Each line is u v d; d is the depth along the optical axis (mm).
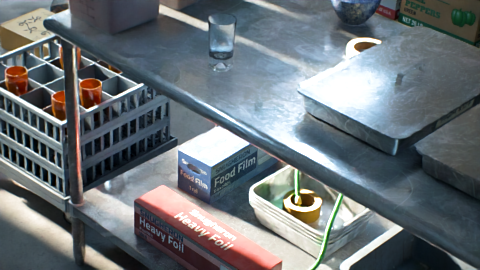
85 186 3412
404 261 2991
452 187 2219
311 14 2922
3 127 3461
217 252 2804
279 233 3064
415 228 2115
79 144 3043
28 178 3425
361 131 2334
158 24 2817
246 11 2917
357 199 2203
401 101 2393
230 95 2507
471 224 2109
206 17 2870
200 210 2964
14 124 3386
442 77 2503
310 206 3070
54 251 3352
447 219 2119
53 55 3723
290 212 3066
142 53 2669
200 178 3173
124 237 3034
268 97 2508
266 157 3351
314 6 2969
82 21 2808
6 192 3614
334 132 2386
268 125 2397
